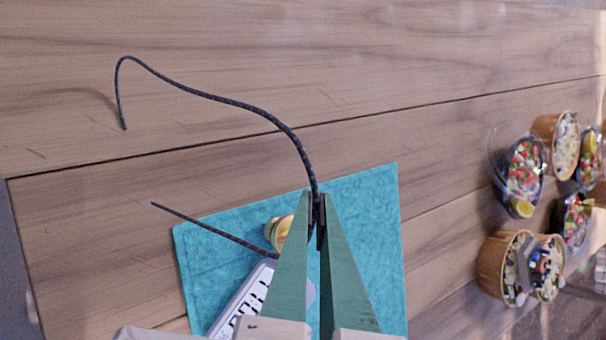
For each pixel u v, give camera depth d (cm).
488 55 81.6
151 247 43.5
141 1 40.9
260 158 50.9
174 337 8.4
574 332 360.3
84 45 38.1
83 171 38.9
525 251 80.0
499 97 85.6
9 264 103.0
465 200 80.5
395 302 68.9
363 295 12.5
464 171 79.5
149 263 43.5
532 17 91.9
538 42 94.6
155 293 44.1
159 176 43.4
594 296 232.1
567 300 342.7
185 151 45.0
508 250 82.7
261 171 51.1
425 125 70.8
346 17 57.7
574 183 115.1
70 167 39.8
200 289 46.9
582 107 114.5
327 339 12.0
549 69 99.3
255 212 50.6
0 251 101.6
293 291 12.2
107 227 40.6
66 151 37.9
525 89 92.6
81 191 39.0
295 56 52.9
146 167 42.5
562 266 100.4
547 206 104.9
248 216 50.0
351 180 60.3
